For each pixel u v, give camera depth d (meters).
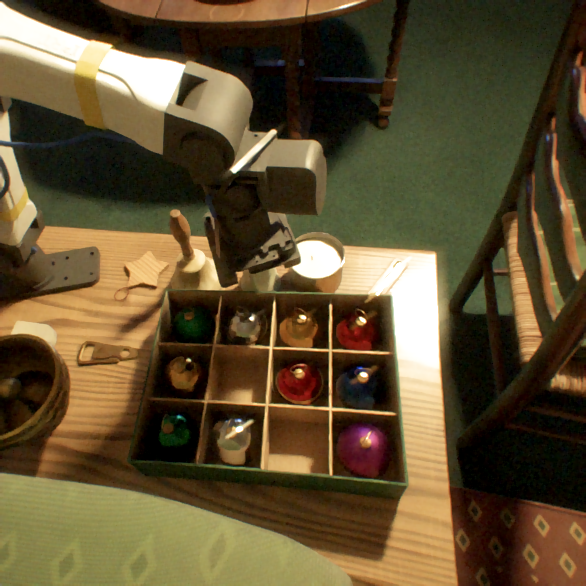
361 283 0.753
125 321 0.767
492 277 1.219
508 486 1.242
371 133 1.927
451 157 1.812
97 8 2.140
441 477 0.602
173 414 0.620
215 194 0.497
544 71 1.976
